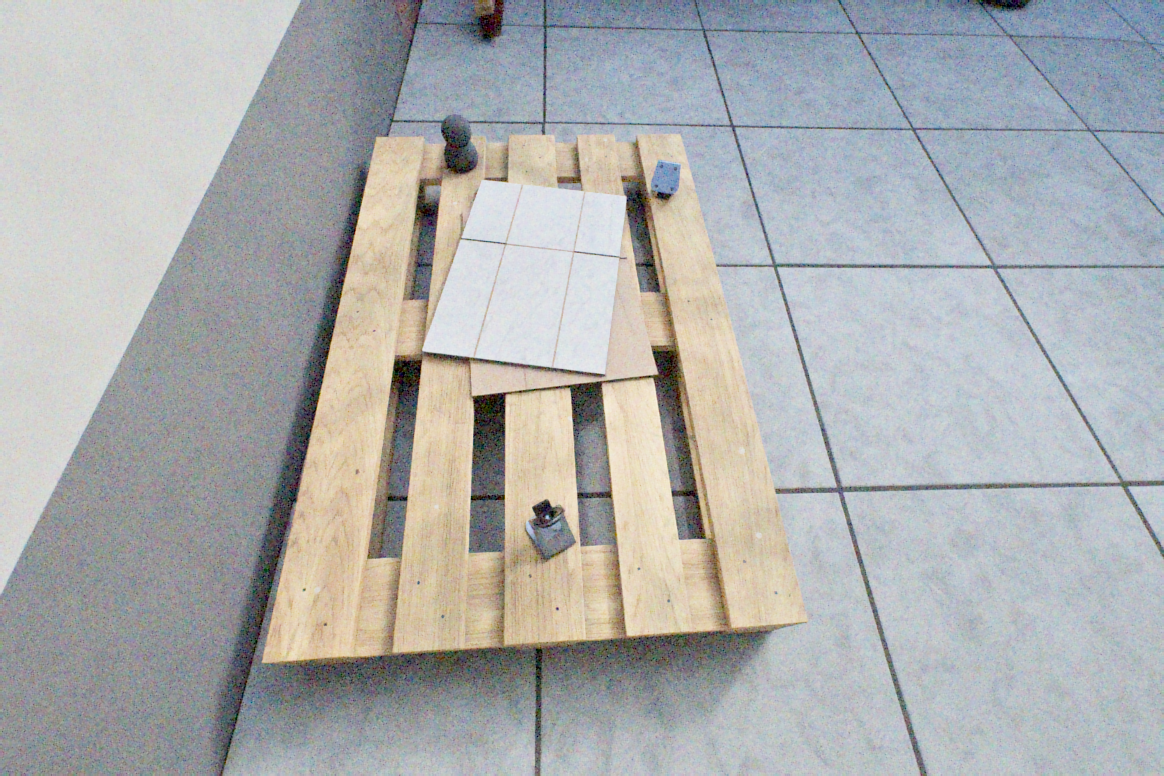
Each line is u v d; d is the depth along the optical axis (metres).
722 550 0.811
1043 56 1.909
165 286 0.664
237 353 0.809
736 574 0.794
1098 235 1.424
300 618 0.742
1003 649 0.887
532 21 1.905
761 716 0.824
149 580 0.635
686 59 1.812
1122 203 1.497
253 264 0.854
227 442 0.783
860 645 0.882
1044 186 1.524
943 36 1.957
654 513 0.838
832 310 1.255
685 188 1.242
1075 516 1.013
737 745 0.804
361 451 0.874
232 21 0.809
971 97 1.752
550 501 0.842
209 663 0.740
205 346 0.736
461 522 0.820
